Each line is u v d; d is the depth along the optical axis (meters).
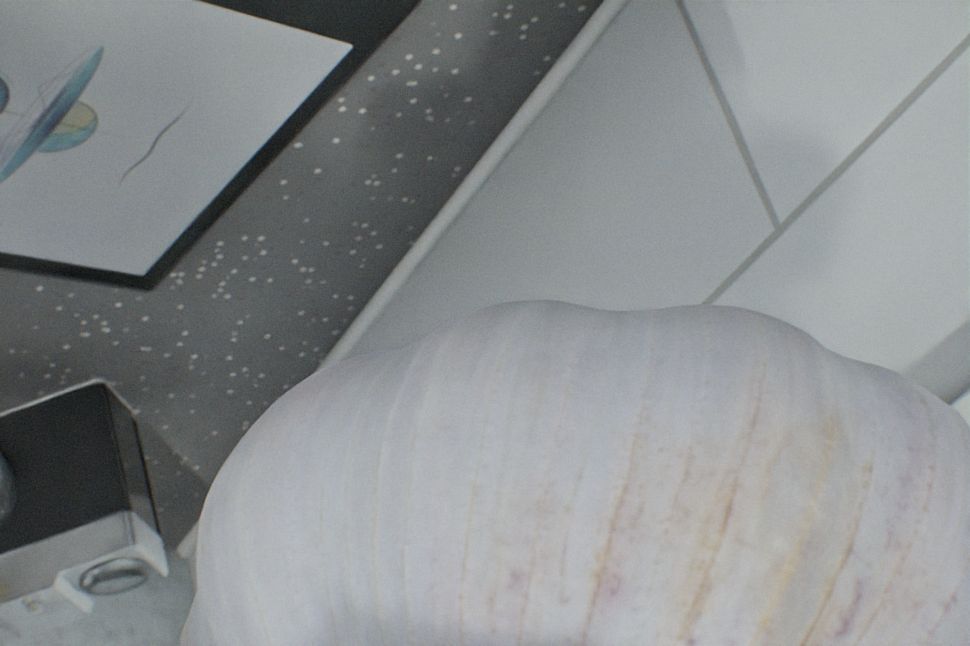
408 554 0.115
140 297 0.570
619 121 0.511
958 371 0.409
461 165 0.559
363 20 0.481
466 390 0.119
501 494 0.114
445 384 0.120
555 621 0.112
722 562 0.112
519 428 0.116
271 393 0.642
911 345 0.420
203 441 0.657
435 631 0.113
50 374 0.592
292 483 0.124
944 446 0.123
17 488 0.589
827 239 0.443
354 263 0.588
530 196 0.544
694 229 0.483
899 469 0.120
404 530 0.115
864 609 0.115
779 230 0.457
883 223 0.429
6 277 0.541
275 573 0.121
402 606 0.115
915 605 0.116
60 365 0.589
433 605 0.113
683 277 0.486
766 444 0.115
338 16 0.477
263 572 0.122
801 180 0.451
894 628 0.116
